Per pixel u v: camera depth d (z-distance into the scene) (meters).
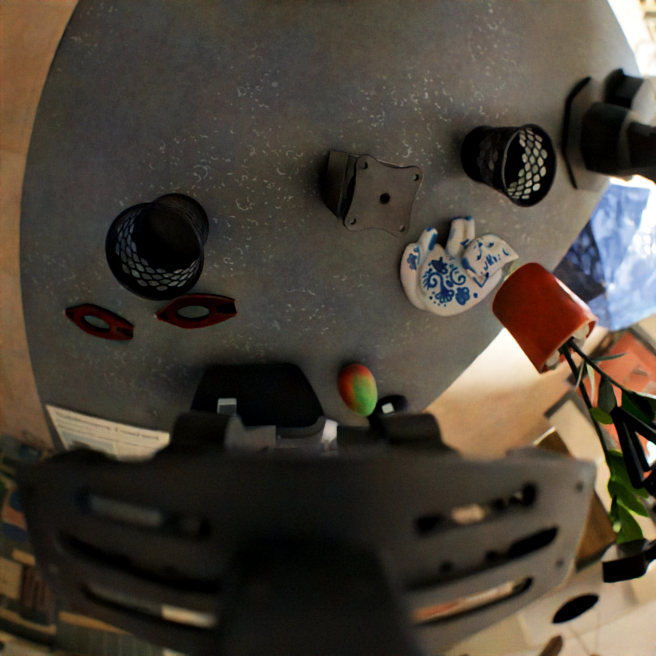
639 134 0.176
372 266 0.379
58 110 0.176
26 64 0.417
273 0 0.164
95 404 0.449
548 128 0.272
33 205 0.228
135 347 0.389
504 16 0.172
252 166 0.275
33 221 0.239
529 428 3.303
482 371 1.997
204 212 0.293
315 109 0.247
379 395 0.565
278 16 0.177
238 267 0.346
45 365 0.372
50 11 0.322
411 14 0.182
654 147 0.164
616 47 0.158
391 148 0.284
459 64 0.221
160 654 1.153
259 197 0.298
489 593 2.050
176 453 0.069
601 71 0.197
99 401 0.446
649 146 0.172
